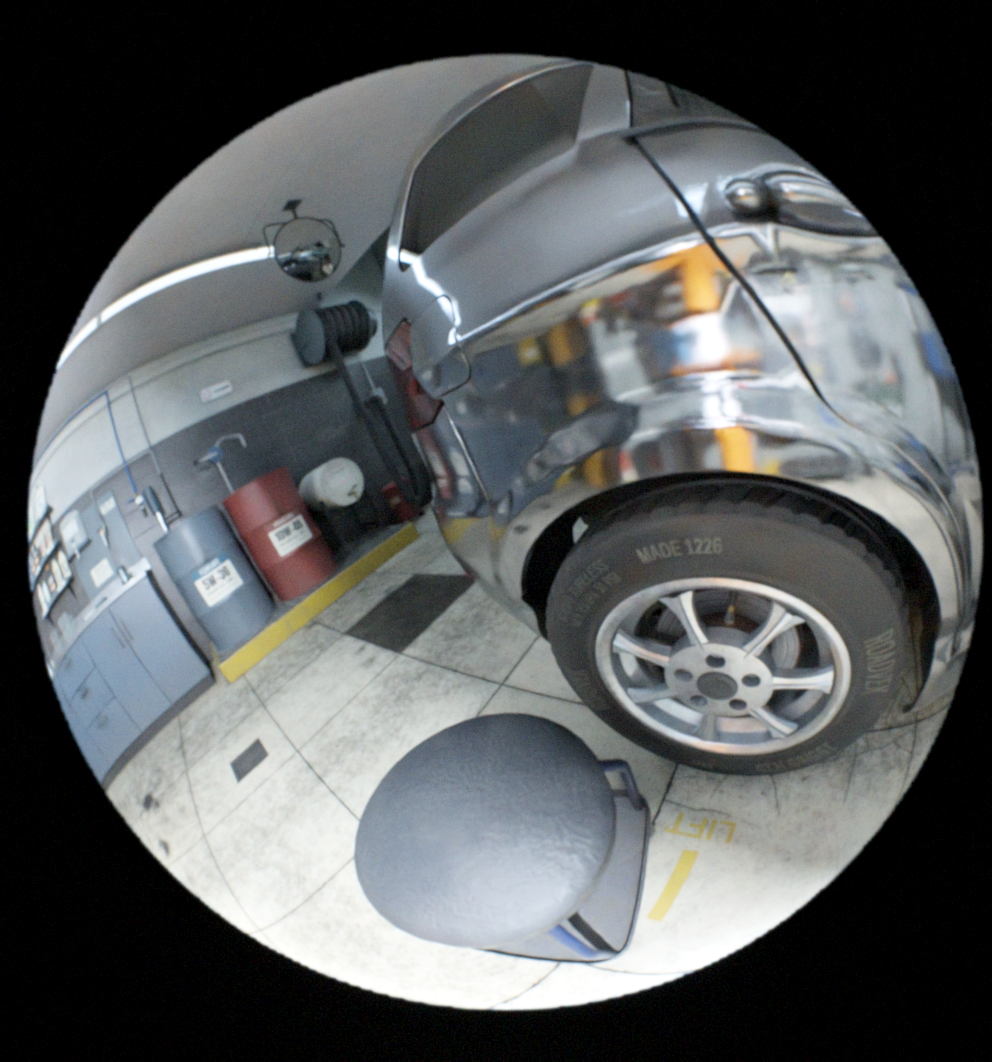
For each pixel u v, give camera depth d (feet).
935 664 0.709
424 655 4.786
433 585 6.811
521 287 1.166
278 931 1.242
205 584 6.318
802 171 0.367
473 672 4.096
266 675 5.929
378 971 1.031
